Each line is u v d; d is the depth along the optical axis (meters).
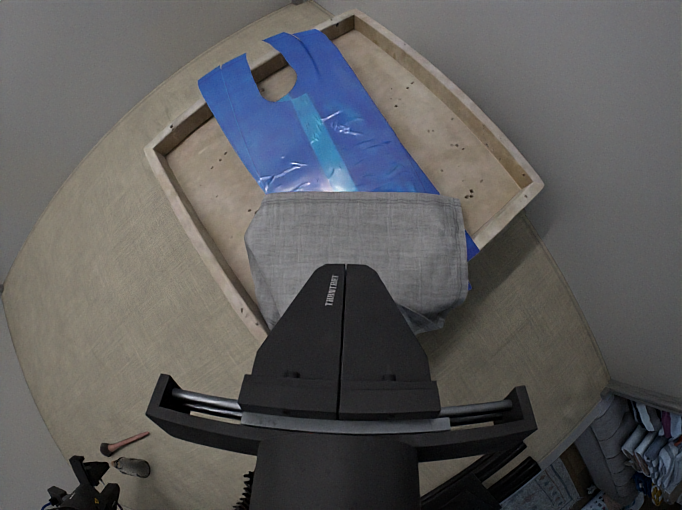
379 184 0.253
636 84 0.140
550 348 0.411
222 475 0.395
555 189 0.338
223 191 0.288
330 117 0.263
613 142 0.207
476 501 0.343
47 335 0.429
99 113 0.426
